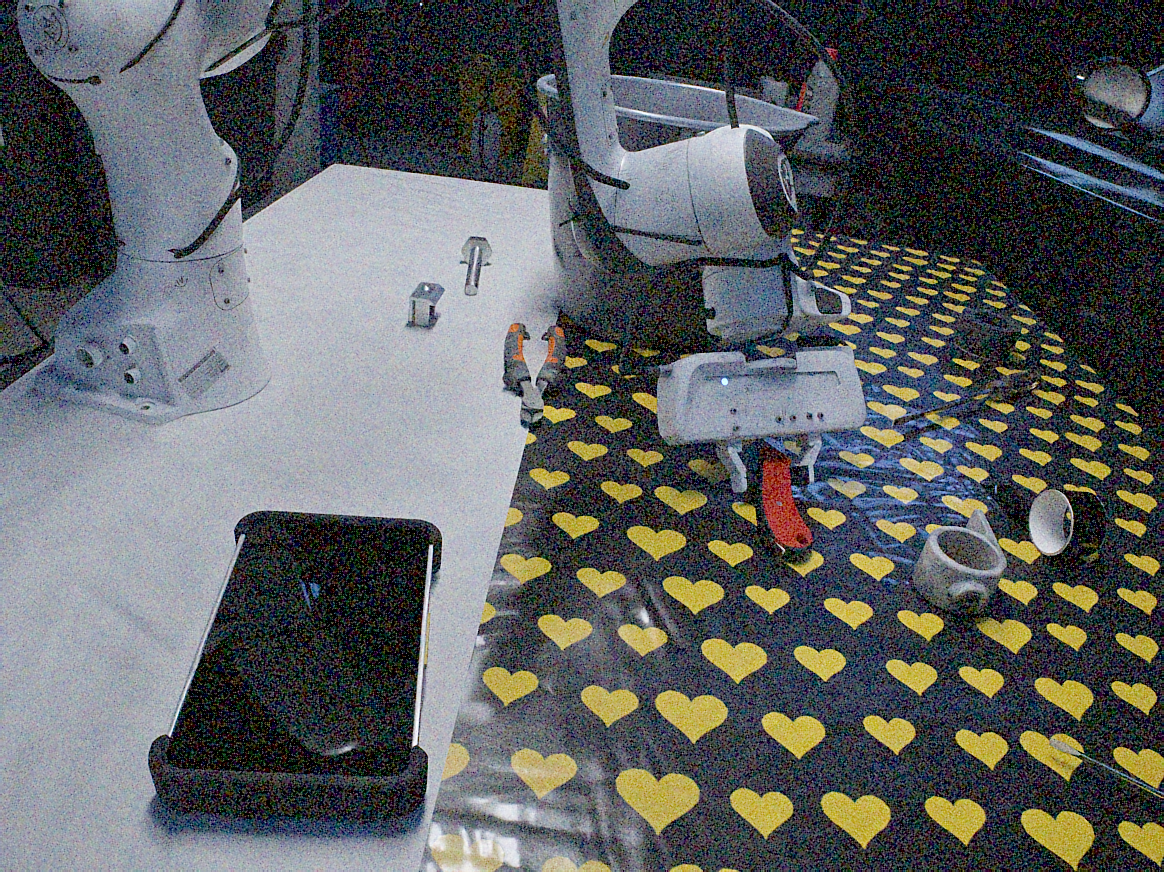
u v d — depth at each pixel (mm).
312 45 2840
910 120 2281
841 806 452
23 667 456
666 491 707
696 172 605
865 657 560
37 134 2397
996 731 512
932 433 868
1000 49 4853
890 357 1036
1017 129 1815
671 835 425
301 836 397
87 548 552
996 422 914
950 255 1523
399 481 671
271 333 874
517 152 5264
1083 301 1549
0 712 427
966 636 591
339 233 1179
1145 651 597
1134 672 575
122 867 366
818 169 1870
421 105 5348
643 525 661
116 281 678
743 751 479
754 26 4930
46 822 378
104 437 669
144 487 619
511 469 708
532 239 1259
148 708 448
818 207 2911
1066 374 1076
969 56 4896
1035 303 1698
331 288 1000
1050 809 462
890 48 4922
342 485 656
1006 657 575
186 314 681
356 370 826
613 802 438
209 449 675
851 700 524
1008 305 1305
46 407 695
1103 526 660
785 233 659
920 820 448
